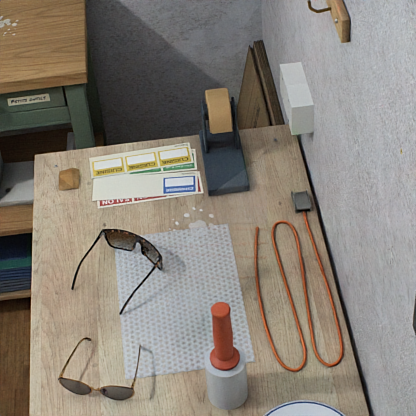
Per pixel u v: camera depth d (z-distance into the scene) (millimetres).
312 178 2148
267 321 1874
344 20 1501
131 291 1948
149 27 2736
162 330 1874
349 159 1671
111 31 2731
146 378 1798
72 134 2722
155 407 1751
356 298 1768
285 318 1876
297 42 2115
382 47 1316
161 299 1929
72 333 1882
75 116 2378
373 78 1398
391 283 1448
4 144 2882
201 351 1833
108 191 2151
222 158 2175
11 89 2281
